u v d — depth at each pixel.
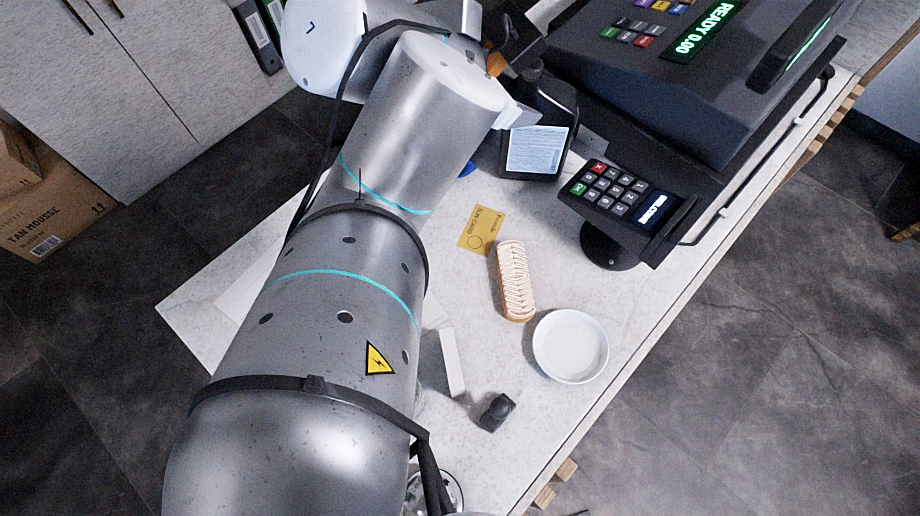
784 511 1.407
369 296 0.263
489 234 0.790
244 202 1.876
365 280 0.272
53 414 1.542
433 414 0.670
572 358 0.698
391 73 0.370
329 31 0.377
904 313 1.660
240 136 2.015
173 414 1.539
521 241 0.785
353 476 0.192
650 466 1.461
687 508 1.412
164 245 1.799
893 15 0.832
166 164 1.813
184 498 0.184
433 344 0.713
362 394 0.206
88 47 1.385
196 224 1.836
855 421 1.511
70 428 1.524
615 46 0.745
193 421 0.199
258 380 0.197
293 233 0.330
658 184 0.806
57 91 1.396
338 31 0.373
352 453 0.193
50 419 1.536
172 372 1.596
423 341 0.715
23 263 1.772
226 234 1.817
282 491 0.181
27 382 1.587
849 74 0.933
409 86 0.360
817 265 1.740
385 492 0.202
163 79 1.604
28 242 1.696
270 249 0.780
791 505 1.413
